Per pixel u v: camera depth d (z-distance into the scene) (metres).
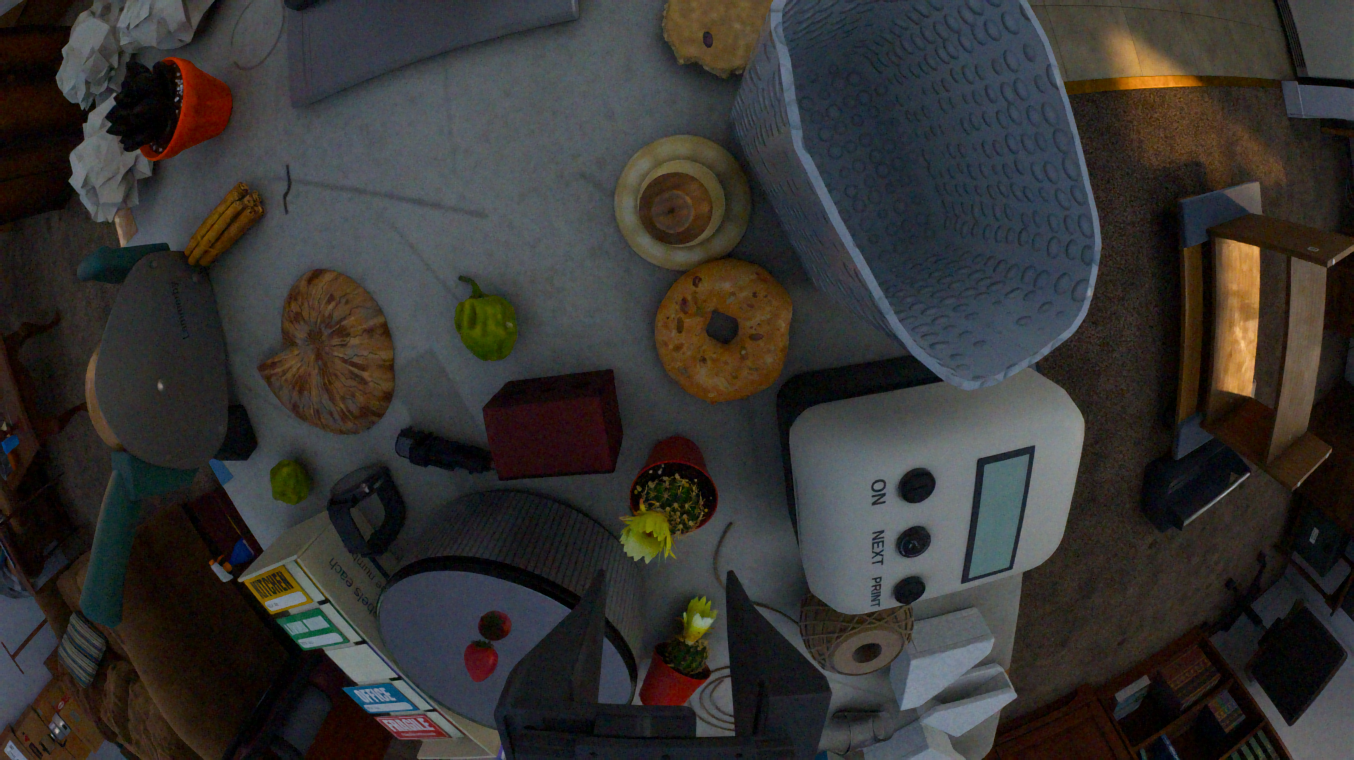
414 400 0.343
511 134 0.274
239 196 0.266
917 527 0.236
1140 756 1.223
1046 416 0.217
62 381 1.211
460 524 0.320
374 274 0.308
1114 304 0.999
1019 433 0.218
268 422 0.357
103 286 1.046
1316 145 0.654
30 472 1.241
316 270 0.303
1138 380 1.073
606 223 0.294
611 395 0.315
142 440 0.232
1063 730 1.480
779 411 0.316
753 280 0.280
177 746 0.915
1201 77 0.712
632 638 0.320
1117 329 1.023
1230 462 1.033
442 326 0.321
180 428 0.272
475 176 0.283
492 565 0.285
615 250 0.300
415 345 0.327
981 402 0.235
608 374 0.316
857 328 0.313
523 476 0.303
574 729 0.129
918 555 0.240
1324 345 0.946
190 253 0.272
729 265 0.280
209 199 0.282
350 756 1.488
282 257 0.302
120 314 0.212
